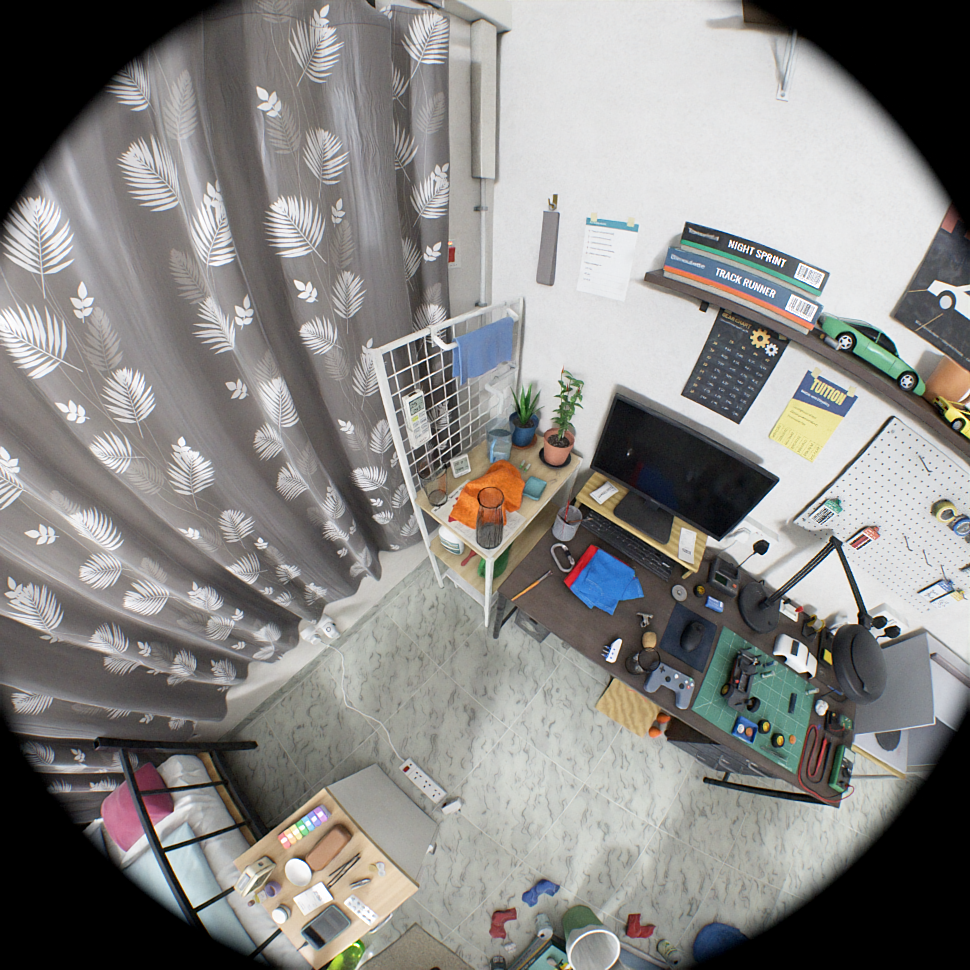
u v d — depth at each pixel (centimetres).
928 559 33.8
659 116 35.9
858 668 26.3
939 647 30.5
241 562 63.2
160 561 43.4
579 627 78.3
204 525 51.1
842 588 59.6
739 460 61.4
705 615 77.1
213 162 22.2
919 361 26.3
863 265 27.6
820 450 52.2
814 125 19.0
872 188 18.5
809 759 40.0
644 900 49.3
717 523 74.9
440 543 123.9
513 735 108.6
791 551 70.7
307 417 66.3
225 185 26.8
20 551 18.8
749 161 31.7
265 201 32.3
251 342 41.1
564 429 102.6
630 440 81.8
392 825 60.2
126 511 37.6
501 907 54.0
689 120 33.1
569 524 96.5
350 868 39.9
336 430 72.0
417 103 36.0
